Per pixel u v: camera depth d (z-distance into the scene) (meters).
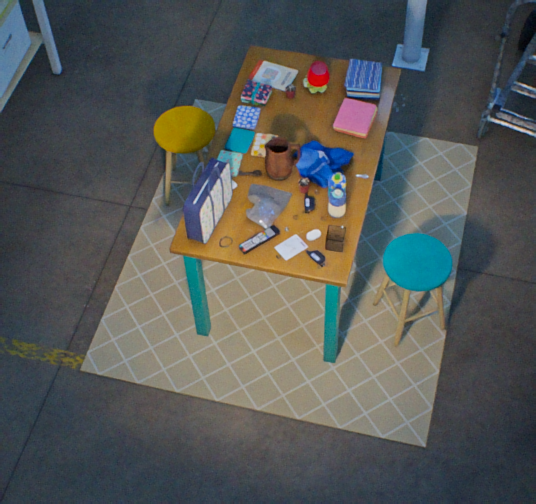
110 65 5.843
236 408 4.436
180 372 4.552
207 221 3.974
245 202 4.187
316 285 4.826
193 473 4.251
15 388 4.532
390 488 4.181
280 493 4.183
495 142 5.375
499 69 5.041
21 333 4.714
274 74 4.653
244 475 4.238
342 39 5.922
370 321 4.690
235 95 4.583
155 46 5.934
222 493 4.191
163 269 4.913
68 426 4.406
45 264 4.960
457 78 5.689
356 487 4.189
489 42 5.870
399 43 5.886
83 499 4.193
